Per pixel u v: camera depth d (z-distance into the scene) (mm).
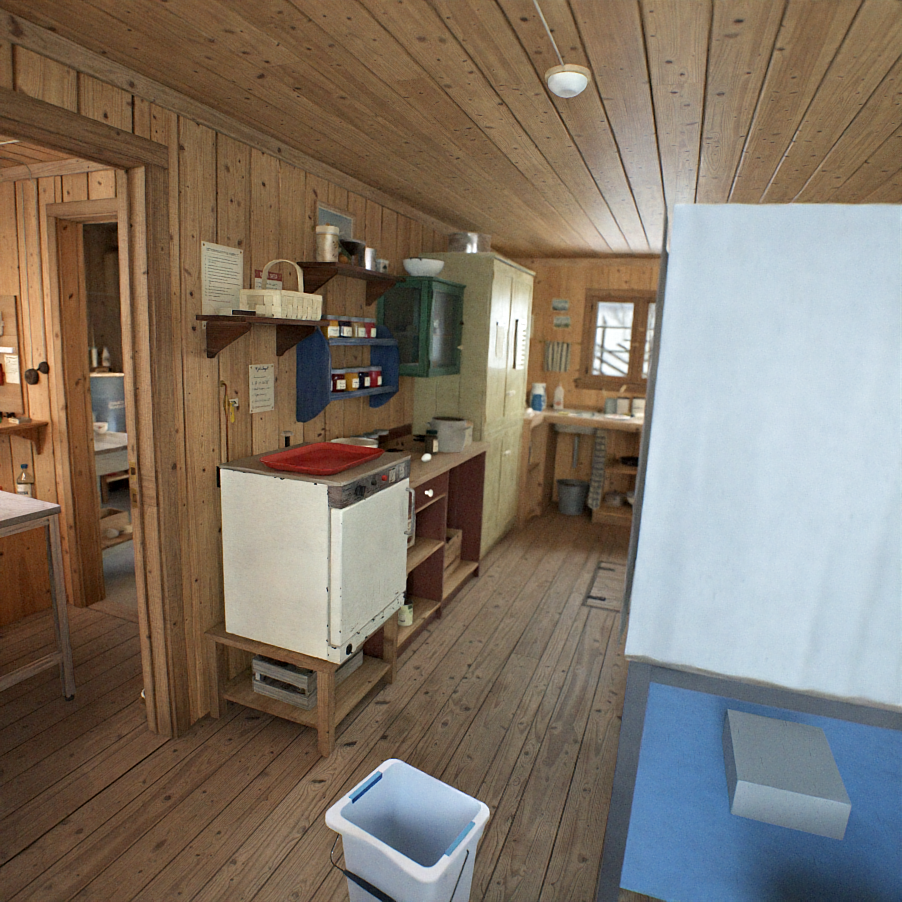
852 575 1031
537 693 2533
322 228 2464
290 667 2449
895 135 1833
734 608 1107
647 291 5015
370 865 1383
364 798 1507
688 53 1423
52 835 1662
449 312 3604
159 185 1791
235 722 2239
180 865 1604
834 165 2188
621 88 1657
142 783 1897
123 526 3563
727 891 1346
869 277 948
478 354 3581
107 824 1721
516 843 1750
